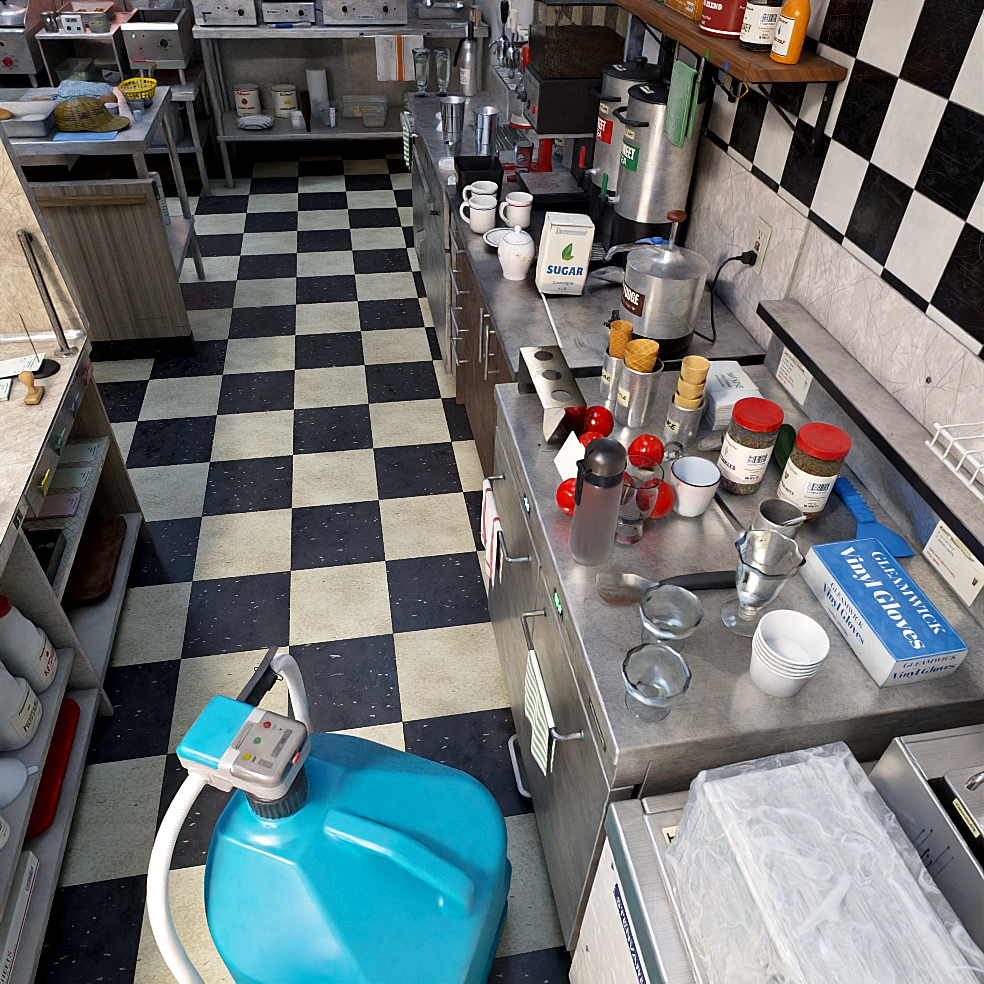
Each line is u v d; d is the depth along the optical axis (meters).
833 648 1.192
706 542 1.360
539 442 1.565
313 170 5.291
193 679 2.175
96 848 1.816
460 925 1.232
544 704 1.287
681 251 1.798
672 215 1.681
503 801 1.932
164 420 3.089
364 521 2.681
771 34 1.530
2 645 1.661
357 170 5.316
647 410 1.586
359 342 3.588
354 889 1.181
